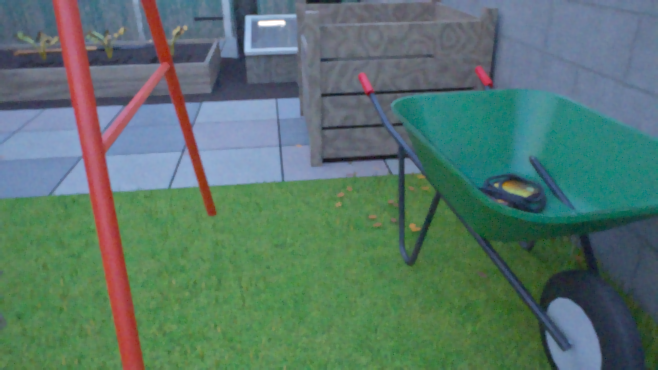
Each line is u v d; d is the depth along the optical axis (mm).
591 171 1490
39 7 5576
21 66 3935
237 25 4812
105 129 3160
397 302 1622
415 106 1708
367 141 2593
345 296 1652
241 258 1856
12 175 2539
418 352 1425
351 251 1890
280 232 2018
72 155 2770
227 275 1763
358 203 2233
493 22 2386
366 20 3149
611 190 1407
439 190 1529
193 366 1387
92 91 926
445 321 1539
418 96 1721
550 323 1231
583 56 1792
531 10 2125
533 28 2118
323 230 2029
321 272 1773
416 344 1453
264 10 5873
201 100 3704
